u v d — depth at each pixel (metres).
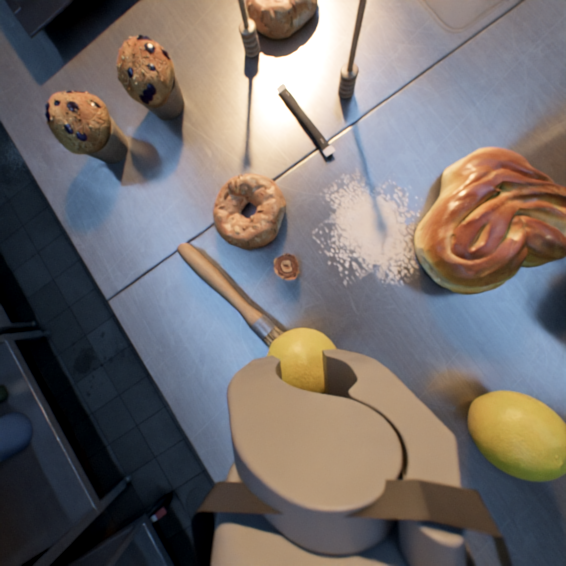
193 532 0.059
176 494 1.189
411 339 0.250
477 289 0.218
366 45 0.267
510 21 0.252
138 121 0.294
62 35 0.310
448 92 0.256
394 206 0.256
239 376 0.113
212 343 0.272
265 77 0.278
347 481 0.051
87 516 0.985
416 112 0.258
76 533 0.928
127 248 0.288
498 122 0.249
